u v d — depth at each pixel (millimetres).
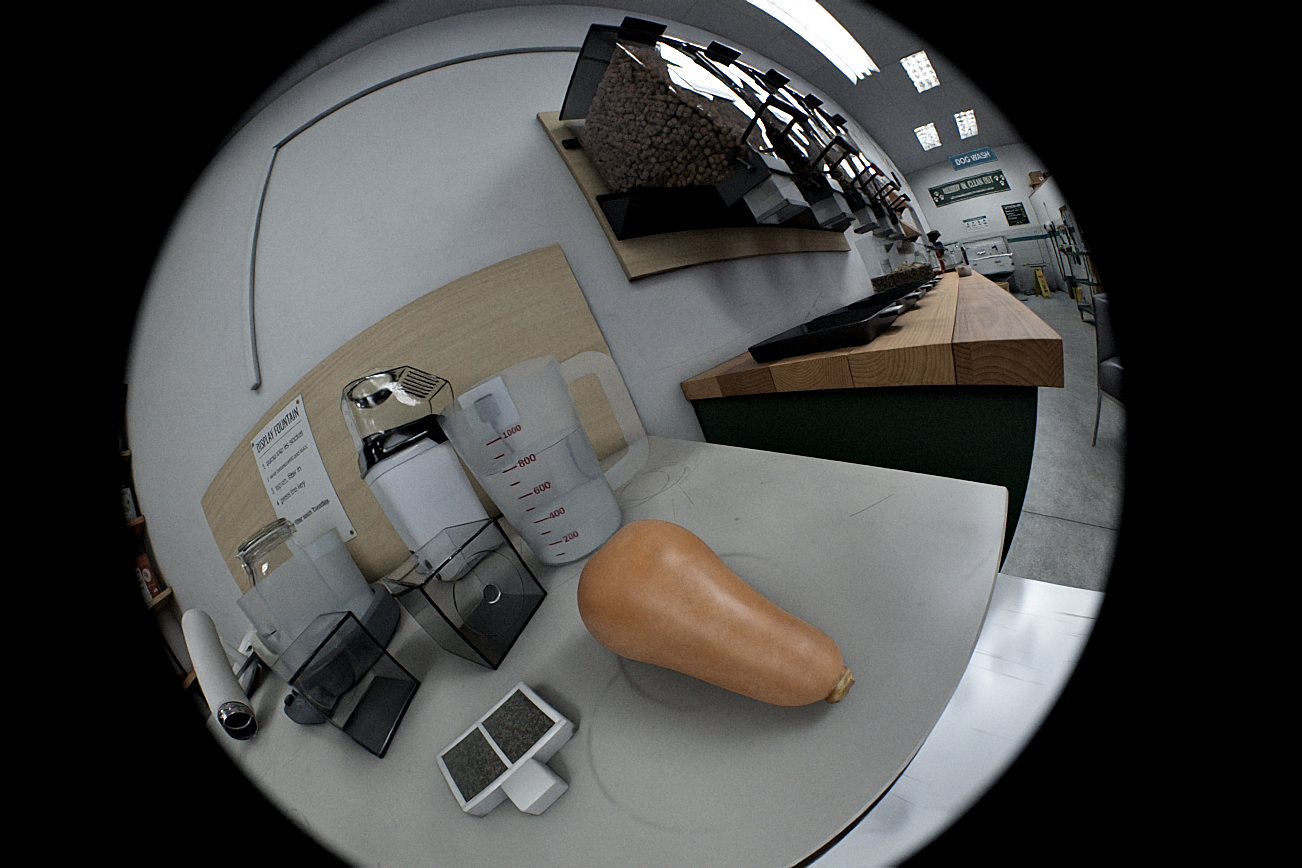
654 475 345
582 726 87
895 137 1514
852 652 69
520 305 451
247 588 213
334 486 349
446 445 286
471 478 447
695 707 82
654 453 425
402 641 183
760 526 175
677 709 84
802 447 377
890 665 53
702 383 518
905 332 212
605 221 486
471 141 367
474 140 369
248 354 226
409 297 394
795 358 331
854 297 871
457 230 407
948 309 208
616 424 529
